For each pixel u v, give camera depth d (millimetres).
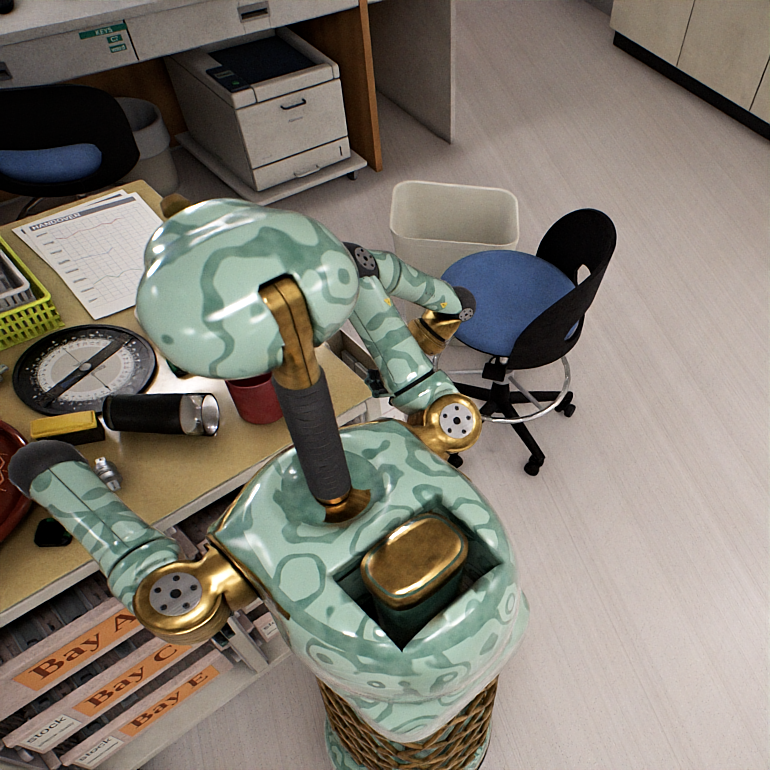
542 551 2083
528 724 1802
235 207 514
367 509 755
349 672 701
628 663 1935
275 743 1683
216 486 1052
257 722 1703
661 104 3601
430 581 687
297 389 584
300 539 704
